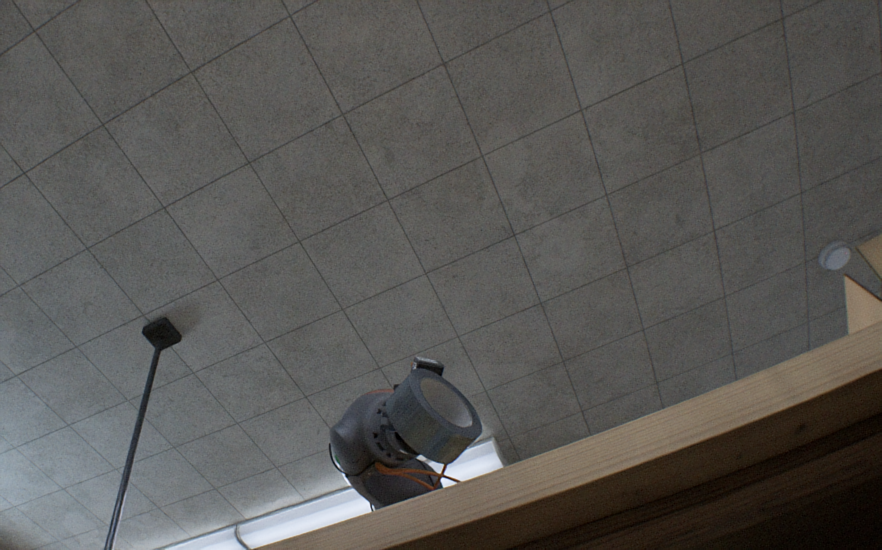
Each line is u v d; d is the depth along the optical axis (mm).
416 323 2219
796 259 2066
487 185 1915
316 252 2052
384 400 1011
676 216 1973
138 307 2178
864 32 1614
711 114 1774
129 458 1775
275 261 2071
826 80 1702
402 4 1616
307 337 2255
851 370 399
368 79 1731
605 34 1651
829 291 2147
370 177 1901
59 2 1606
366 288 2133
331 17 1636
